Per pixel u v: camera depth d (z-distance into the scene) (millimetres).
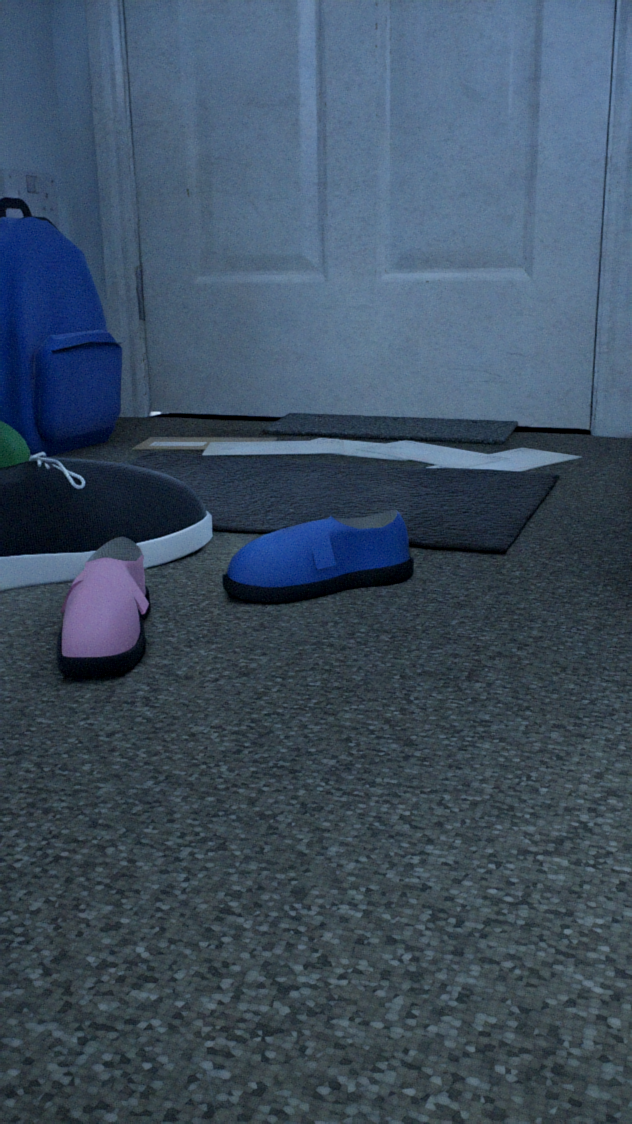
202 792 561
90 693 694
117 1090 359
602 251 1595
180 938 439
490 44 1575
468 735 623
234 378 1881
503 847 504
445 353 1729
